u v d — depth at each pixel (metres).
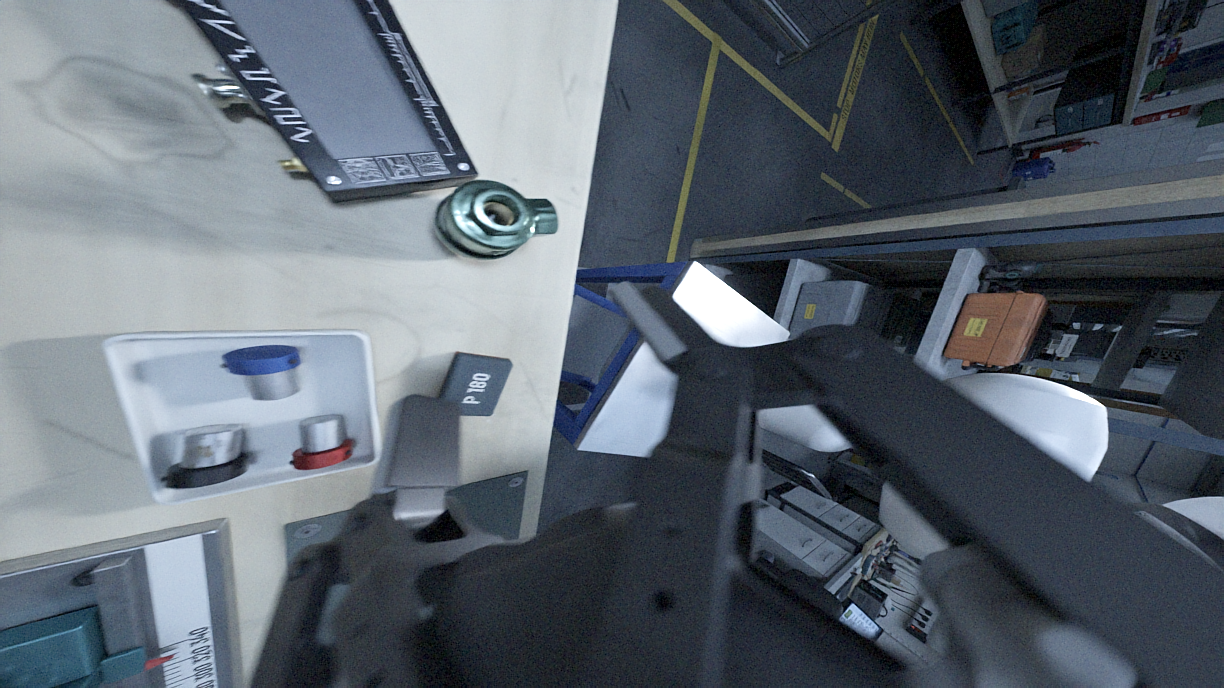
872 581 2.589
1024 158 4.258
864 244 0.960
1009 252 0.893
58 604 0.160
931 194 3.002
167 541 0.175
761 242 1.227
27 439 0.150
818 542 2.233
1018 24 2.079
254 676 0.059
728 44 1.335
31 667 0.151
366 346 0.197
